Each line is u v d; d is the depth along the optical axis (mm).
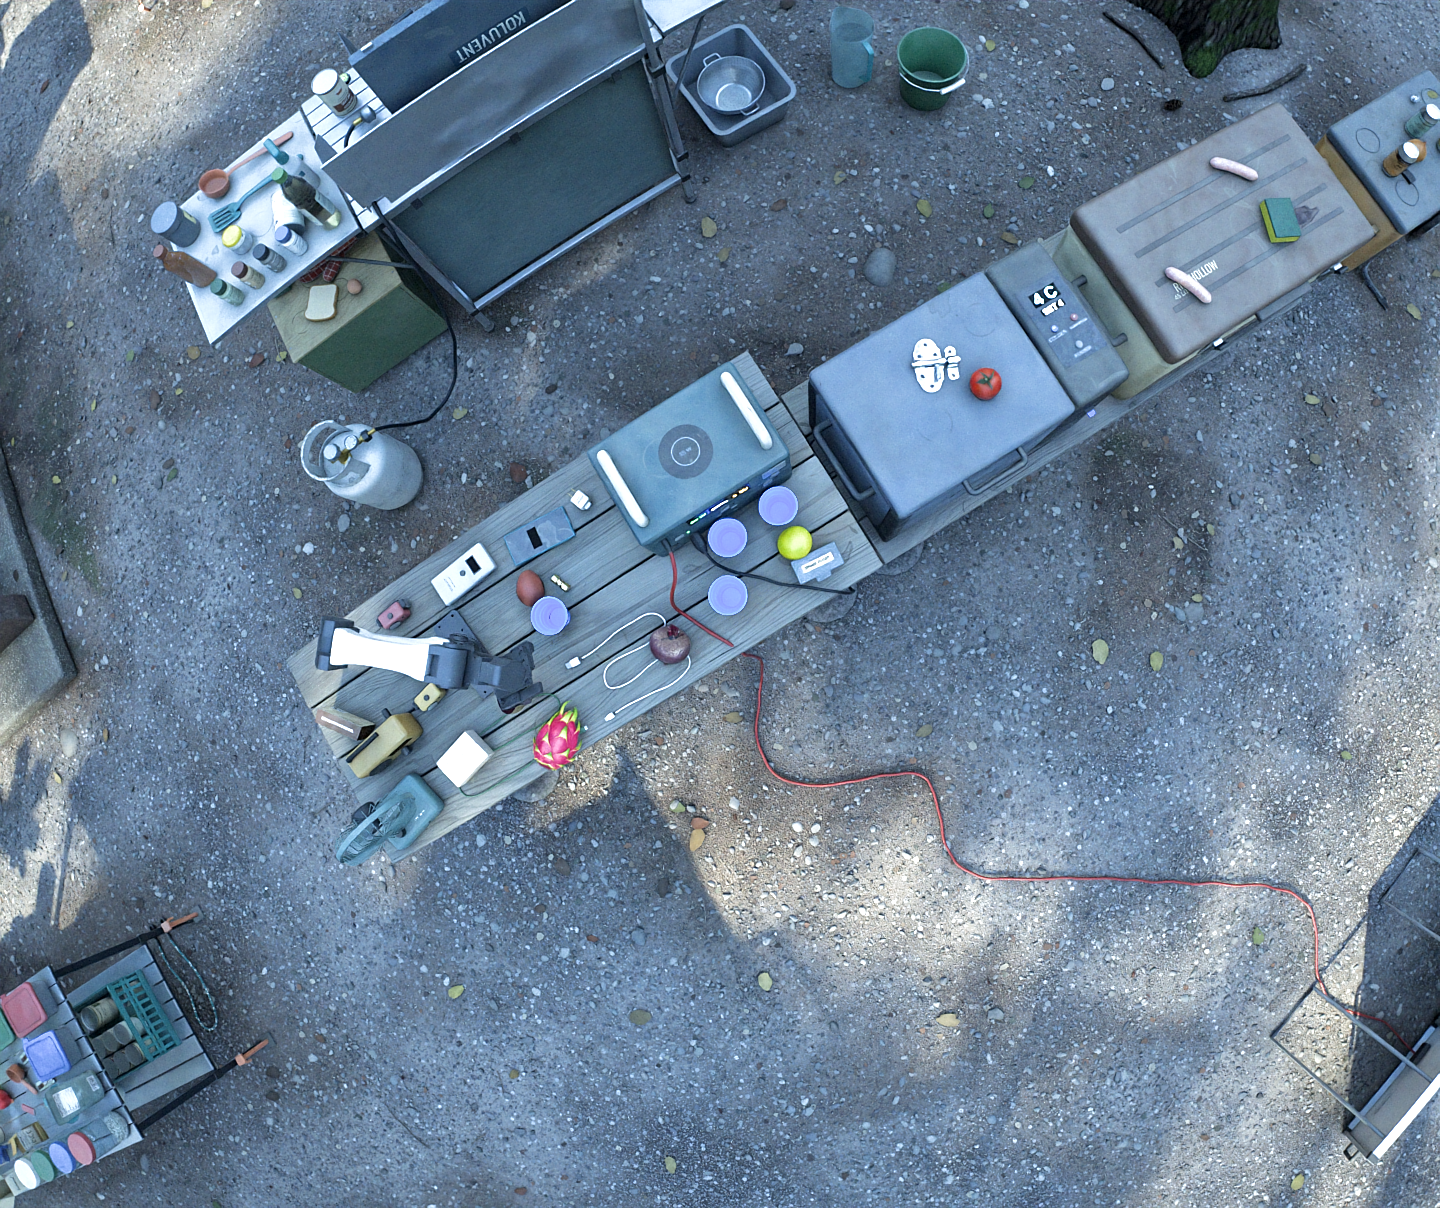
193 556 2733
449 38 1511
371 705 1795
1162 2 2399
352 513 2670
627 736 2550
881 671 2483
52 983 1960
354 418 2683
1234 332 1870
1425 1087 1871
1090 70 2481
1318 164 1622
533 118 1831
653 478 1523
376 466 2323
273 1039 2629
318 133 1876
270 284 1870
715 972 2495
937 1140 2405
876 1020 2440
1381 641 2323
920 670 2469
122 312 2815
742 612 1721
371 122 1860
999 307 1668
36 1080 1962
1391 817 2295
